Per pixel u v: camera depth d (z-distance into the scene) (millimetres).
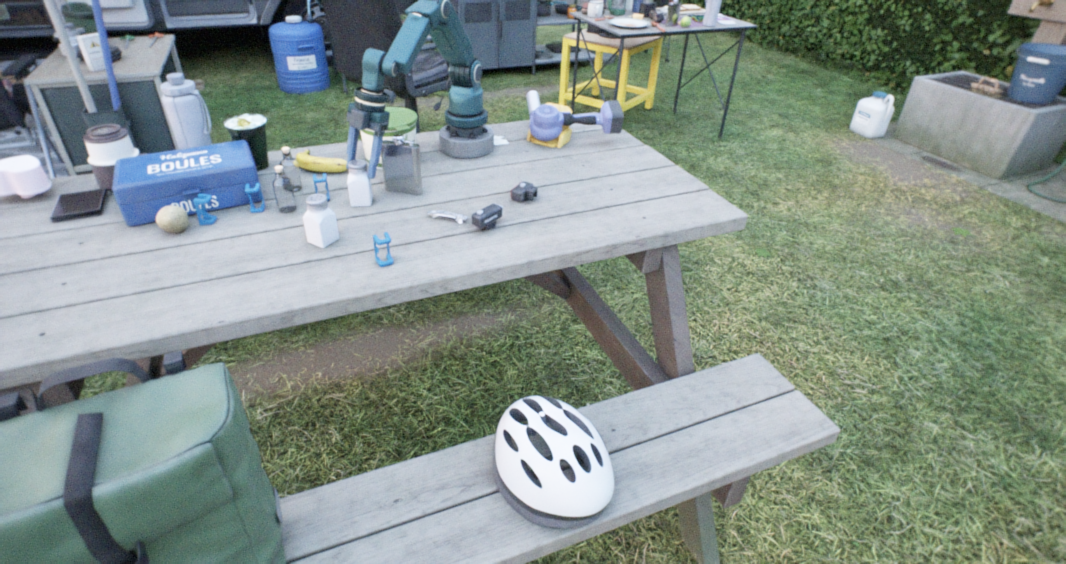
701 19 3302
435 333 2060
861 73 4749
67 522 617
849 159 3479
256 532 800
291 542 951
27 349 887
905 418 1787
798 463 1637
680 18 3388
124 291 1013
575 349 2011
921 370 1963
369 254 1132
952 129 3443
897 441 1697
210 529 752
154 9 4086
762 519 1489
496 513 1005
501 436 1041
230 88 4233
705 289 2327
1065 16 3225
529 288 2296
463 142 1499
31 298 991
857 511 1516
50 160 2449
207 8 4195
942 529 1476
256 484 795
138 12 3937
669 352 1332
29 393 900
